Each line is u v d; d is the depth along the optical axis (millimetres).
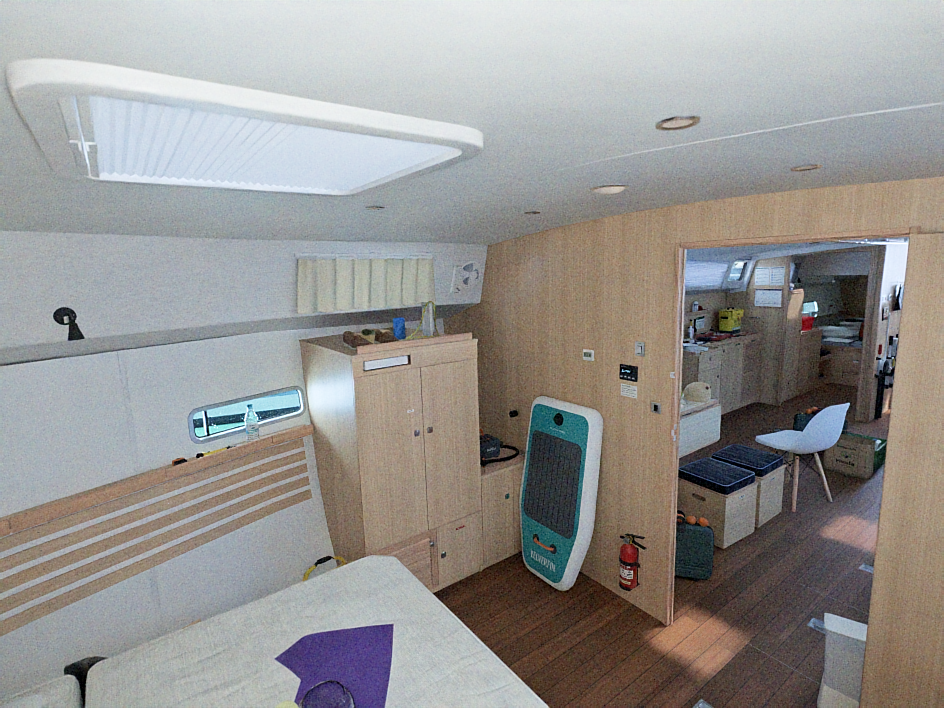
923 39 500
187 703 1409
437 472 2667
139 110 718
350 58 569
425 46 533
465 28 487
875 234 1612
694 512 3238
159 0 428
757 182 1633
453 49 541
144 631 2179
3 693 1822
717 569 2907
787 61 573
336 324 3061
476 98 728
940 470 1509
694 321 6026
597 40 517
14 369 1927
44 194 1297
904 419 1576
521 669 2228
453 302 3267
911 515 1586
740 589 2723
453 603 2685
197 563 2399
